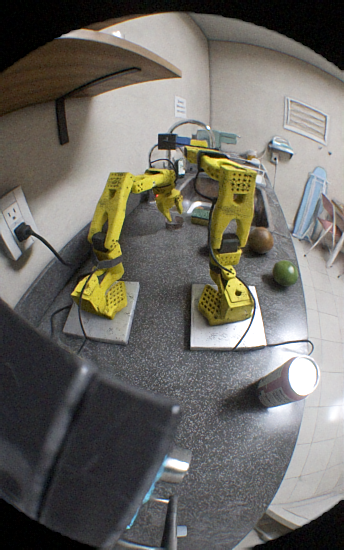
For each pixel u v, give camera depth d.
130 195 0.621
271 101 0.998
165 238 0.542
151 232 0.565
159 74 0.173
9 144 0.149
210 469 0.176
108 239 0.299
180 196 0.471
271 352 0.309
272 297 0.394
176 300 0.398
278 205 0.735
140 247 0.517
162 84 0.474
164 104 0.584
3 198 0.179
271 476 0.141
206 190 1.015
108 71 0.119
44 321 0.361
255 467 0.164
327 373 0.974
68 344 0.328
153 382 0.286
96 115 0.313
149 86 0.415
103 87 0.200
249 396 0.259
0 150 0.138
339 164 1.143
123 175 0.276
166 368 0.303
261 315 0.365
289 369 0.181
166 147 0.332
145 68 0.135
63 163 0.310
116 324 0.342
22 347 0.052
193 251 0.500
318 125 0.913
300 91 0.670
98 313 0.343
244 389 0.269
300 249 1.960
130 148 0.531
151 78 0.196
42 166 0.259
